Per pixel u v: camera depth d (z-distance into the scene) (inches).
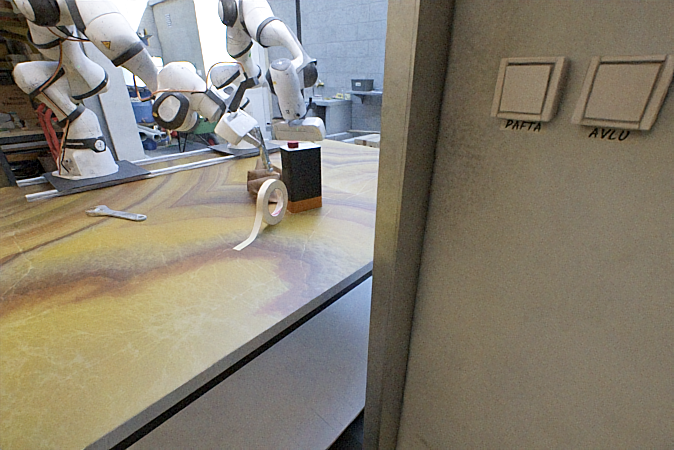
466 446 26.81
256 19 44.82
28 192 44.38
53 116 108.08
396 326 24.48
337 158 62.23
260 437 37.90
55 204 40.42
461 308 22.81
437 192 21.24
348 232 33.58
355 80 168.25
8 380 17.43
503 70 15.33
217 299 23.66
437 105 18.92
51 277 26.13
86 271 26.92
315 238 32.36
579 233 16.36
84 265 27.75
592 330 17.36
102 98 73.81
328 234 33.16
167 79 34.68
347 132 183.37
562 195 16.35
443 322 24.35
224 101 36.71
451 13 17.07
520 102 15.24
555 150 15.96
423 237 23.11
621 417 17.72
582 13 13.74
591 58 13.06
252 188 41.59
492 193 18.76
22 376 17.66
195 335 20.43
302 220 36.26
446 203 21.03
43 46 37.68
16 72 39.75
